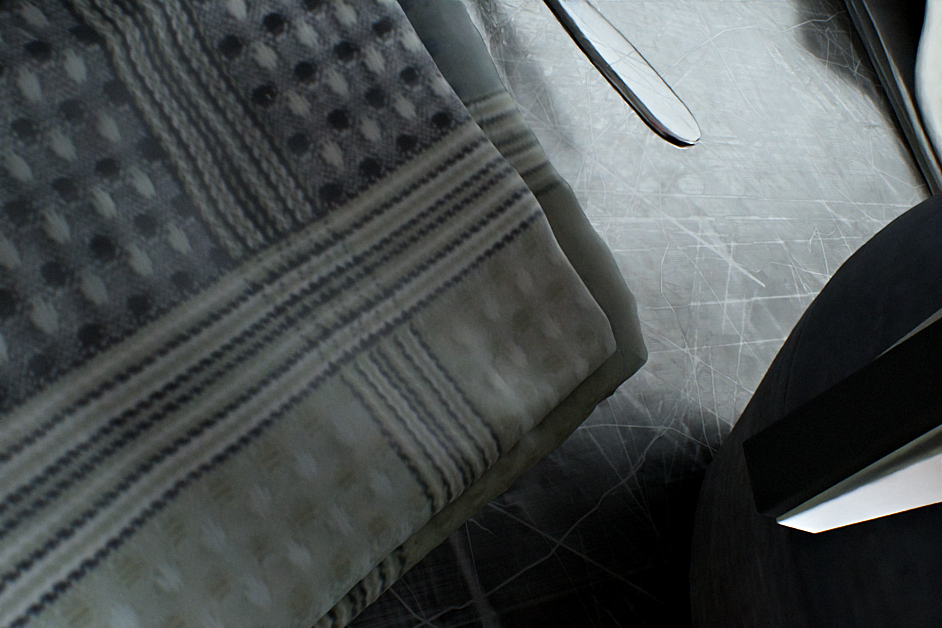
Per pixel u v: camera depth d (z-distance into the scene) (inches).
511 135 11.43
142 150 8.70
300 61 9.91
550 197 11.39
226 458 8.11
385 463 8.93
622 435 11.92
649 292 13.02
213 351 8.42
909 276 10.01
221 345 8.49
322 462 8.58
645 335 12.72
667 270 13.37
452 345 9.94
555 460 11.22
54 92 8.32
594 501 11.35
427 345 9.74
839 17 18.42
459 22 11.46
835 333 10.23
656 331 12.86
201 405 8.18
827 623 9.41
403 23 10.54
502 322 10.36
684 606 11.59
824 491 3.60
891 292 10.01
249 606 7.91
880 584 9.08
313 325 9.10
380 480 8.83
